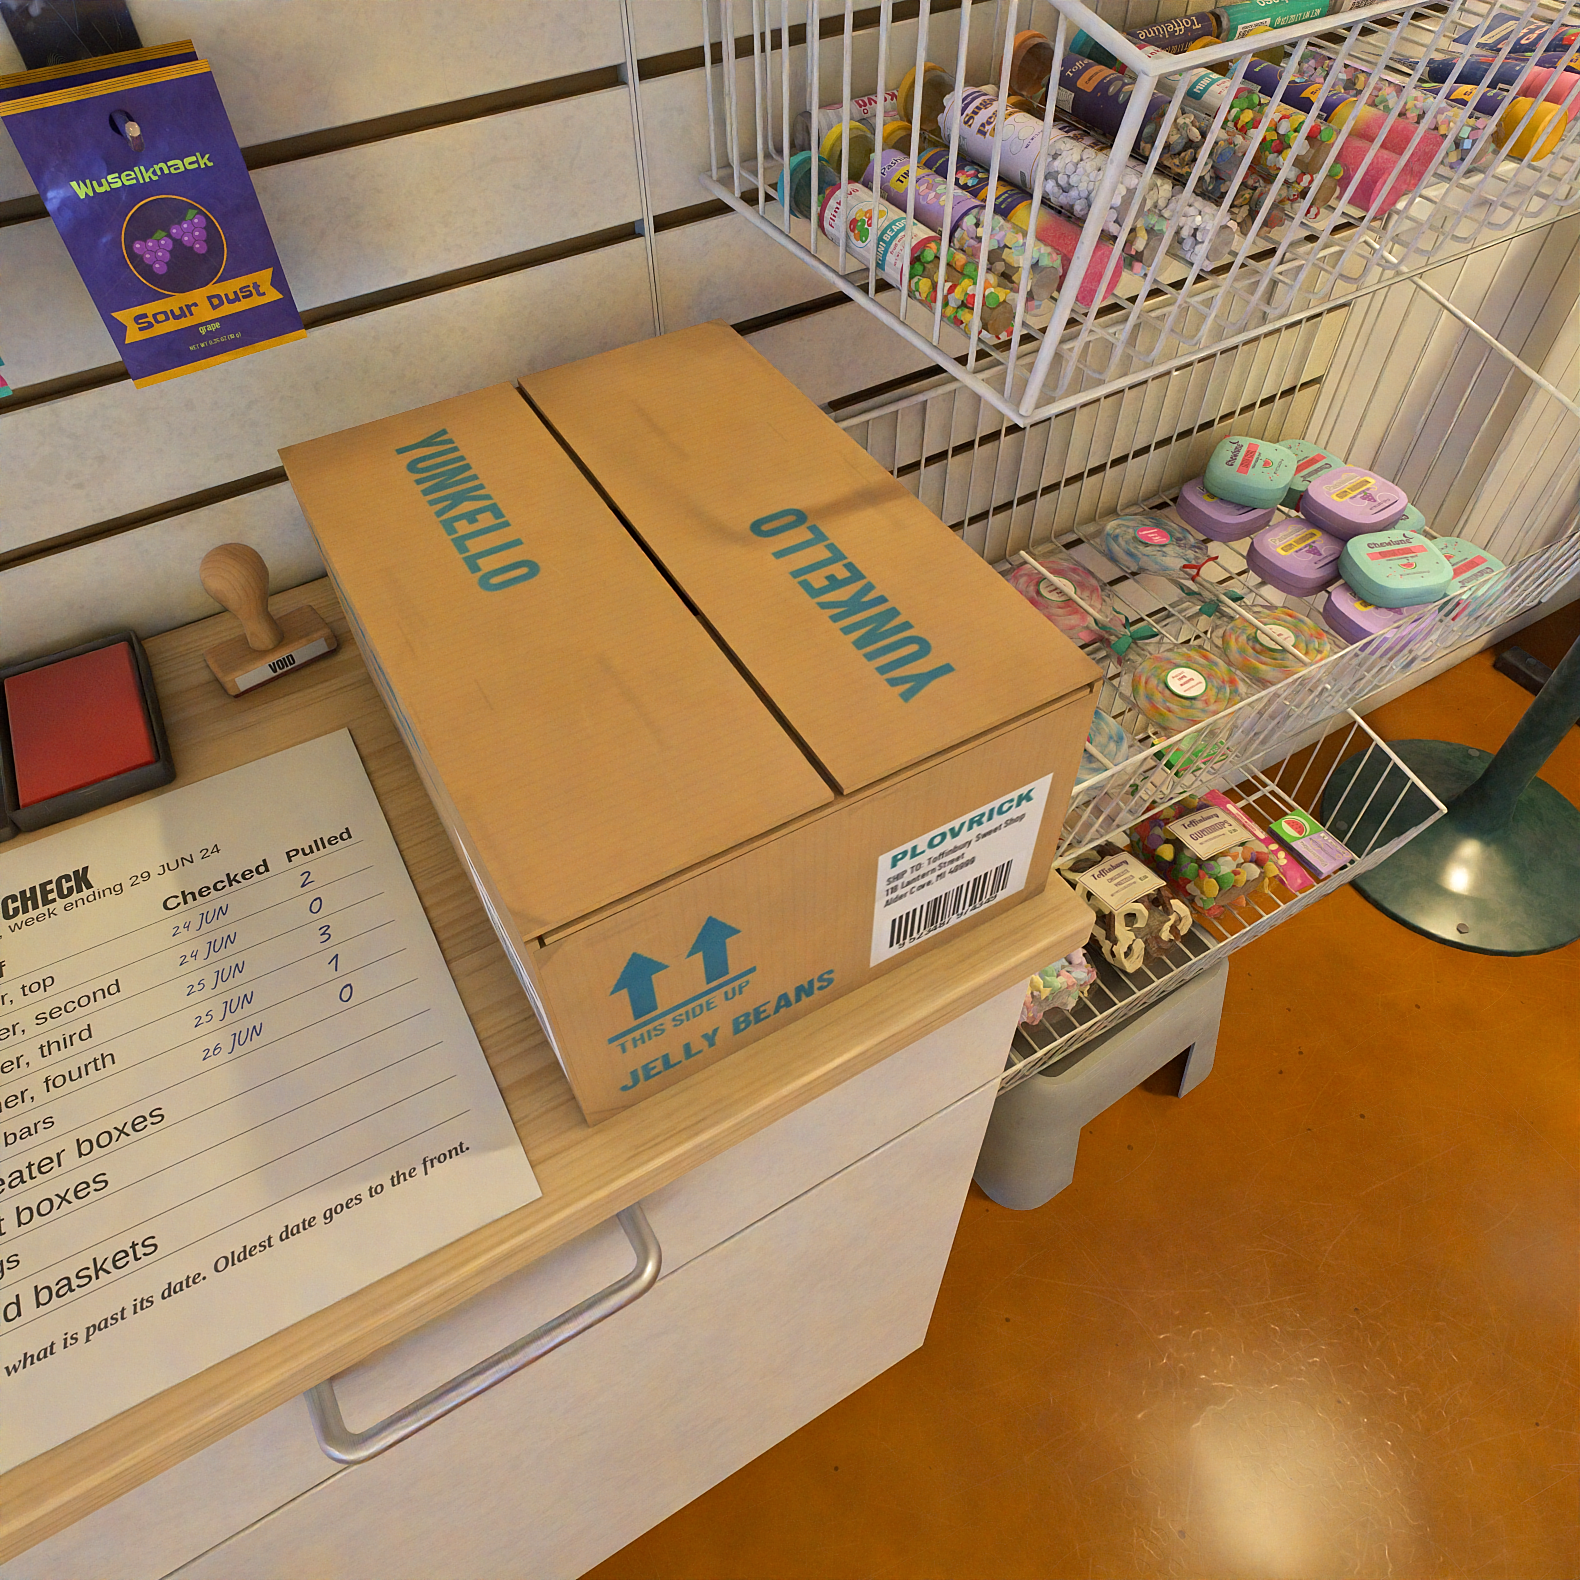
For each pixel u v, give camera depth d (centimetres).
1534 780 167.4
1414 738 175.3
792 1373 90.7
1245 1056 142.1
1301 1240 127.8
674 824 37.2
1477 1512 111.1
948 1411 117.4
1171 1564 108.8
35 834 55.1
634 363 55.3
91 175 43.3
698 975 41.3
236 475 60.8
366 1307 41.0
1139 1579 108.1
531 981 39.9
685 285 67.1
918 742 39.3
